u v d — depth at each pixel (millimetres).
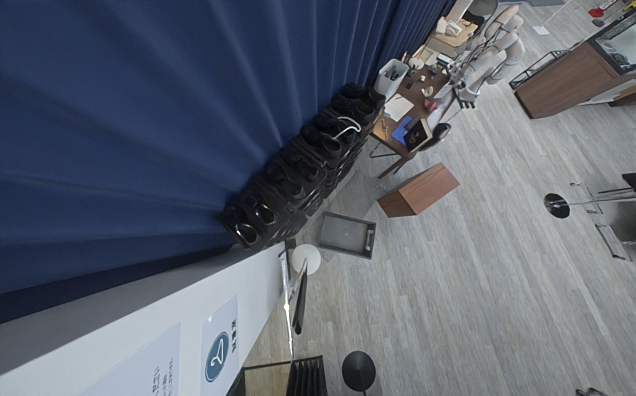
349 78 1000
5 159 207
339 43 703
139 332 303
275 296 1132
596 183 1932
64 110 223
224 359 521
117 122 271
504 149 2086
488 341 1487
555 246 1725
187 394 375
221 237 986
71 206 323
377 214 1864
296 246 1776
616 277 1620
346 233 1809
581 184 1835
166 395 328
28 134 230
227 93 463
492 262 1692
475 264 1690
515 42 962
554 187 1924
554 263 1674
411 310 1580
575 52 1708
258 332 792
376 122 1381
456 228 1803
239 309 664
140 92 302
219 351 506
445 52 1753
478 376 1411
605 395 1275
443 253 1729
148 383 300
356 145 1063
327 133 869
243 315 686
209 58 361
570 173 1976
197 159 469
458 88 1484
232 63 373
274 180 748
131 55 252
